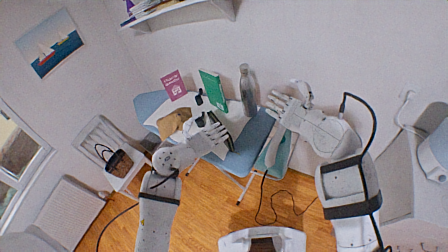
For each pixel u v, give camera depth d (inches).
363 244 5.45
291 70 27.06
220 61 34.91
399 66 13.95
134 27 33.34
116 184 45.23
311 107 12.82
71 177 43.61
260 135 26.26
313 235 38.15
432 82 10.86
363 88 20.58
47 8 21.31
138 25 34.02
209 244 43.56
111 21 42.05
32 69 24.27
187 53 38.29
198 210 52.29
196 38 32.93
